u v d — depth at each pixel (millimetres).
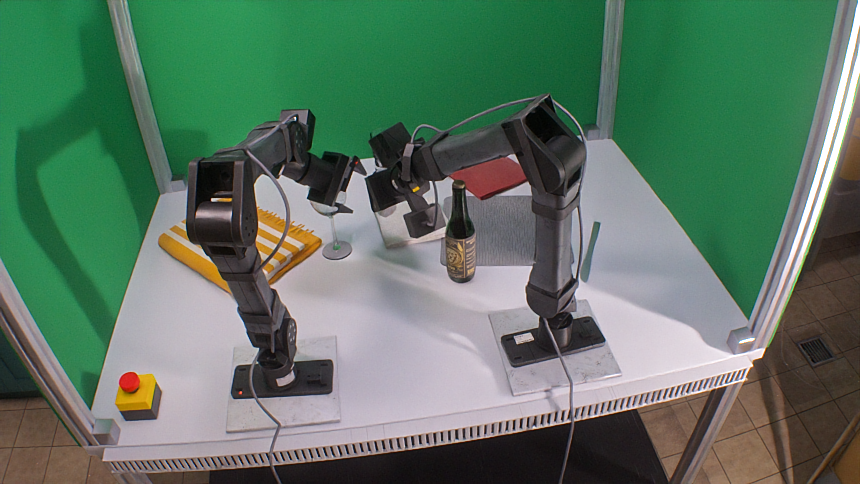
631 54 1521
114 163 1309
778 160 976
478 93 1645
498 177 1573
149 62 1433
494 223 1435
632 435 1691
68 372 962
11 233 829
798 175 871
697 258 1302
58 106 1027
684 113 1300
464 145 970
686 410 2012
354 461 1677
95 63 1214
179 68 1460
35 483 1802
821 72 812
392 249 1381
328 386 1048
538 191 898
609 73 1618
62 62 1044
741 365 1051
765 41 946
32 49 916
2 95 815
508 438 1719
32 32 913
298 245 1344
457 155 991
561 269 994
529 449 1683
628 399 1036
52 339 924
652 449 1644
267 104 1567
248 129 1600
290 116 987
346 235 1431
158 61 1436
